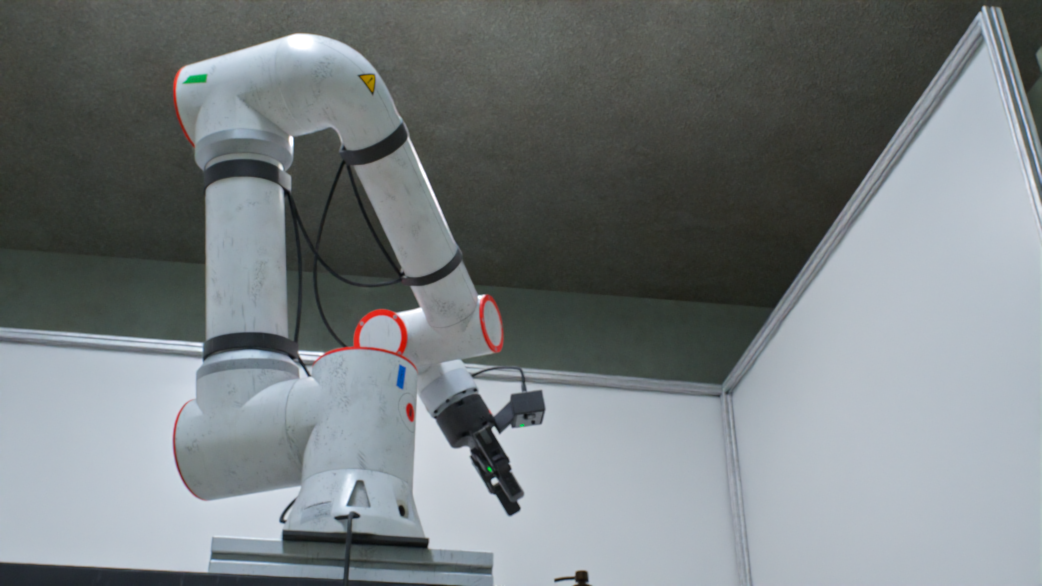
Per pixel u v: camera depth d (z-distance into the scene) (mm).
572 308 3692
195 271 3562
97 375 2502
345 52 1427
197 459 1306
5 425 2414
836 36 2776
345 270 3613
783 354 2429
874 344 2028
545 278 3654
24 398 2450
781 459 2391
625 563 2487
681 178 3232
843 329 2155
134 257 3549
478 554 1191
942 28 2756
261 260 1380
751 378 2600
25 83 2903
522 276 3644
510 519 2494
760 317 3779
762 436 2505
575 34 2768
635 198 3308
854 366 2097
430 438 2557
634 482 2585
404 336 1628
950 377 1771
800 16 2722
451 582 1172
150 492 2394
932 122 1894
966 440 1712
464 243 3492
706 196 3302
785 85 2918
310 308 3556
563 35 2771
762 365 2541
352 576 1159
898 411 1922
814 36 2776
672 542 2529
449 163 3174
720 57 2834
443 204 3329
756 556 2480
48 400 2456
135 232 3439
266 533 2391
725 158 3160
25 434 2411
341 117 1432
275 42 1437
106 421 2454
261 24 2737
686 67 2863
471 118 3019
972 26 1757
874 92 2941
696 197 3305
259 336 1344
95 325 3424
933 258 1853
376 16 2717
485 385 2645
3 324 3383
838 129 3060
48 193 3280
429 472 2517
